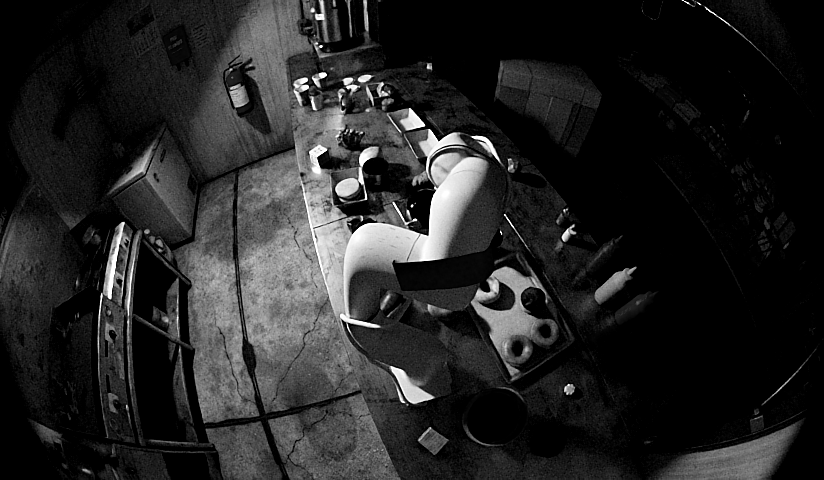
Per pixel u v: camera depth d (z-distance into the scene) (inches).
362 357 27.95
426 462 21.85
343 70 60.34
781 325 48.25
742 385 42.13
